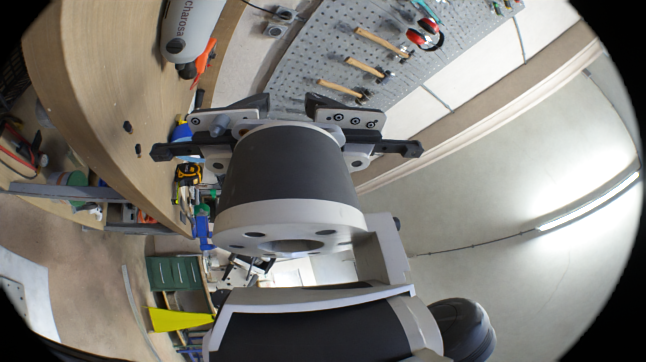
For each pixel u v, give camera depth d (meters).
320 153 0.065
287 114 0.979
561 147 0.519
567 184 0.480
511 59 0.533
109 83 0.068
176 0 0.064
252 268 0.344
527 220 0.783
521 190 0.866
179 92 0.332
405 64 0.691
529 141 0.786
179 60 0.144
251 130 0.078
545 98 0.553
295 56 0.609
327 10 0.402
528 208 0.792
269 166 0.056
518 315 0.472
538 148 0.718
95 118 0.067
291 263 3.318
